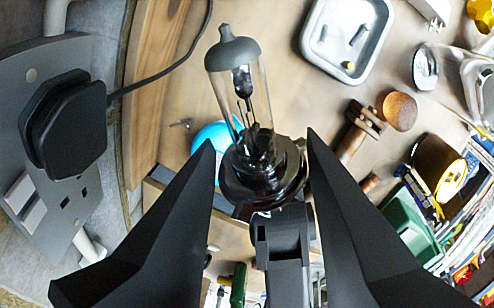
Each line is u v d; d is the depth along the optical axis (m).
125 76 0.148
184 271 0.057
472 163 0.702
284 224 0.180
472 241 0.331
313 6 0.140
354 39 0.156
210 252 0.414
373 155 0.241
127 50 0.133
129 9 0.107
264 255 0.177
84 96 0.058
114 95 0.099
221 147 0.214
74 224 0.101
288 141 0.079
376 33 0.142
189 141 0.282
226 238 0.364
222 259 0.426
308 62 0.192
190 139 0.280
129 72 0.145
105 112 0.079
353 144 0.209
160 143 0.293
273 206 0.067
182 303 0.054
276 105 0.230
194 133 0.273
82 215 0.112
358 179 0.271
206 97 0.238
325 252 0.057
